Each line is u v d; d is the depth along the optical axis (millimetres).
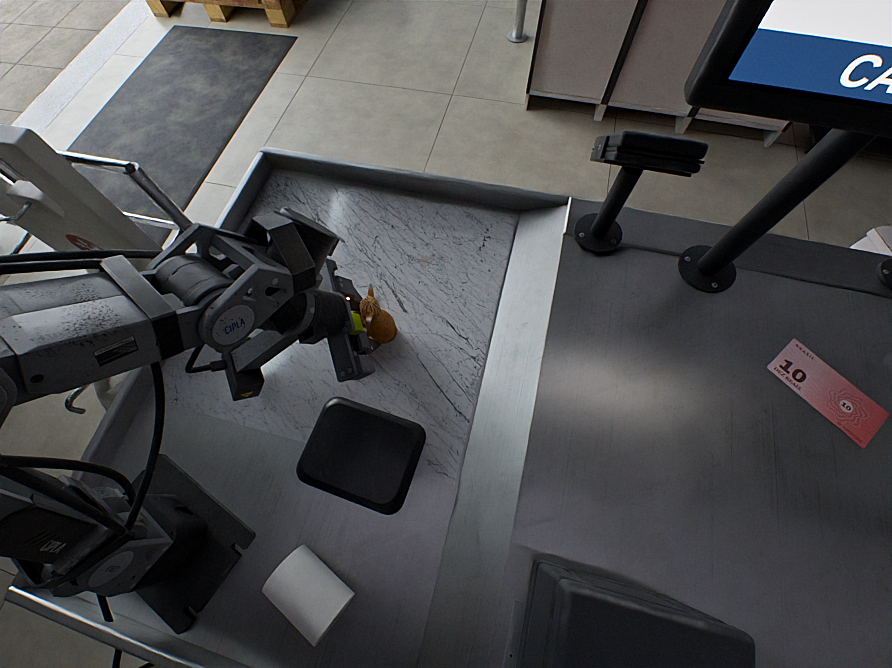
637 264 553
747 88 273
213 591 436
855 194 1658
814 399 467
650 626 278
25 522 250
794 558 404
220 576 440
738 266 542
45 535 270
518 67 2078
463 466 485
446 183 626
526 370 506
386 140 1903
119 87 2179
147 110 2075
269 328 373
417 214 641
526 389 494
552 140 1854
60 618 408
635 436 461
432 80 2065
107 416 495
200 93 2108
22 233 1784
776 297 523
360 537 459
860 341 493
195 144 1949
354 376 431
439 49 2169
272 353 450
